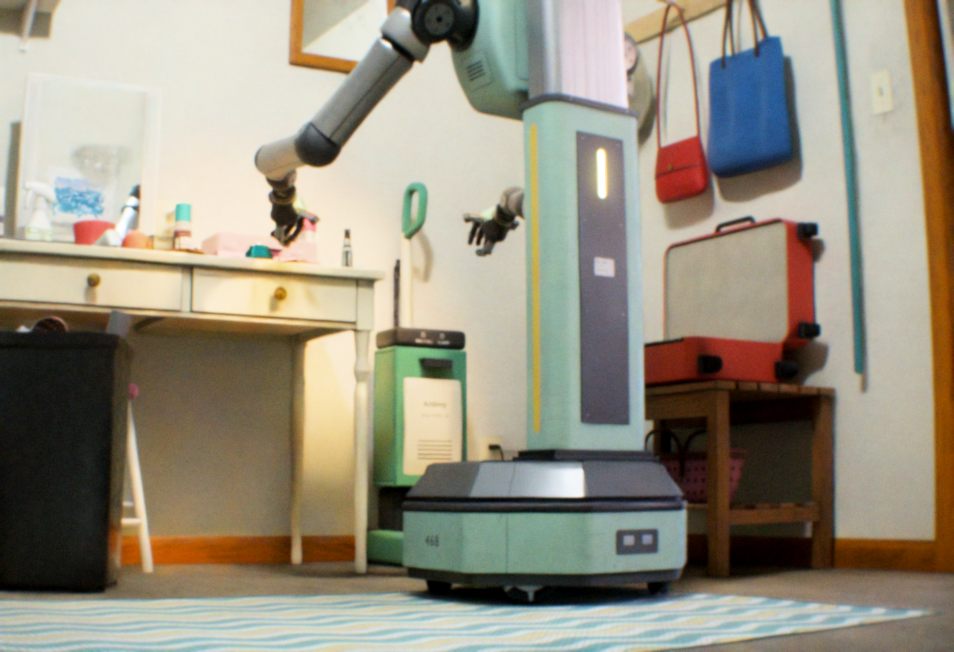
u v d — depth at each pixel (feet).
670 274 11.733
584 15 7.741
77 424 7.681
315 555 11.631
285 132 11.818
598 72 7.760
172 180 11.260
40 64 10.727
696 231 11.901
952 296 9.066
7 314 9.916
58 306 9.119
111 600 7.211
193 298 9.597
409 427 11.297
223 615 6.503
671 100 12.269
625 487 7.250
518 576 7.145
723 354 9.834
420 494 7.712
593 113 7.645
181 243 10.540
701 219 11.837
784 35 10.788
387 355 11.500
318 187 11.942
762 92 10.649
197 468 11.198
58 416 7.669
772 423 10.877
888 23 9.636
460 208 12.666
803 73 10.577
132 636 5.463
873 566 9.649
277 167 8.801
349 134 8.209
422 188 11.774
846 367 10.087
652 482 7.387
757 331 10.601
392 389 11.385
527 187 7.672
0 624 5.704
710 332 11.163
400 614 6.679
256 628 5.923
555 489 7.146
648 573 7.268
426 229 12.464
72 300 9.146
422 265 12.414
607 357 7.549
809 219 10.520
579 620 6.311
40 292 9.034
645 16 12.569
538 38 7.693
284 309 9.945
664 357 9.989
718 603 7.064
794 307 10.262
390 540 11.019
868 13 9.840
